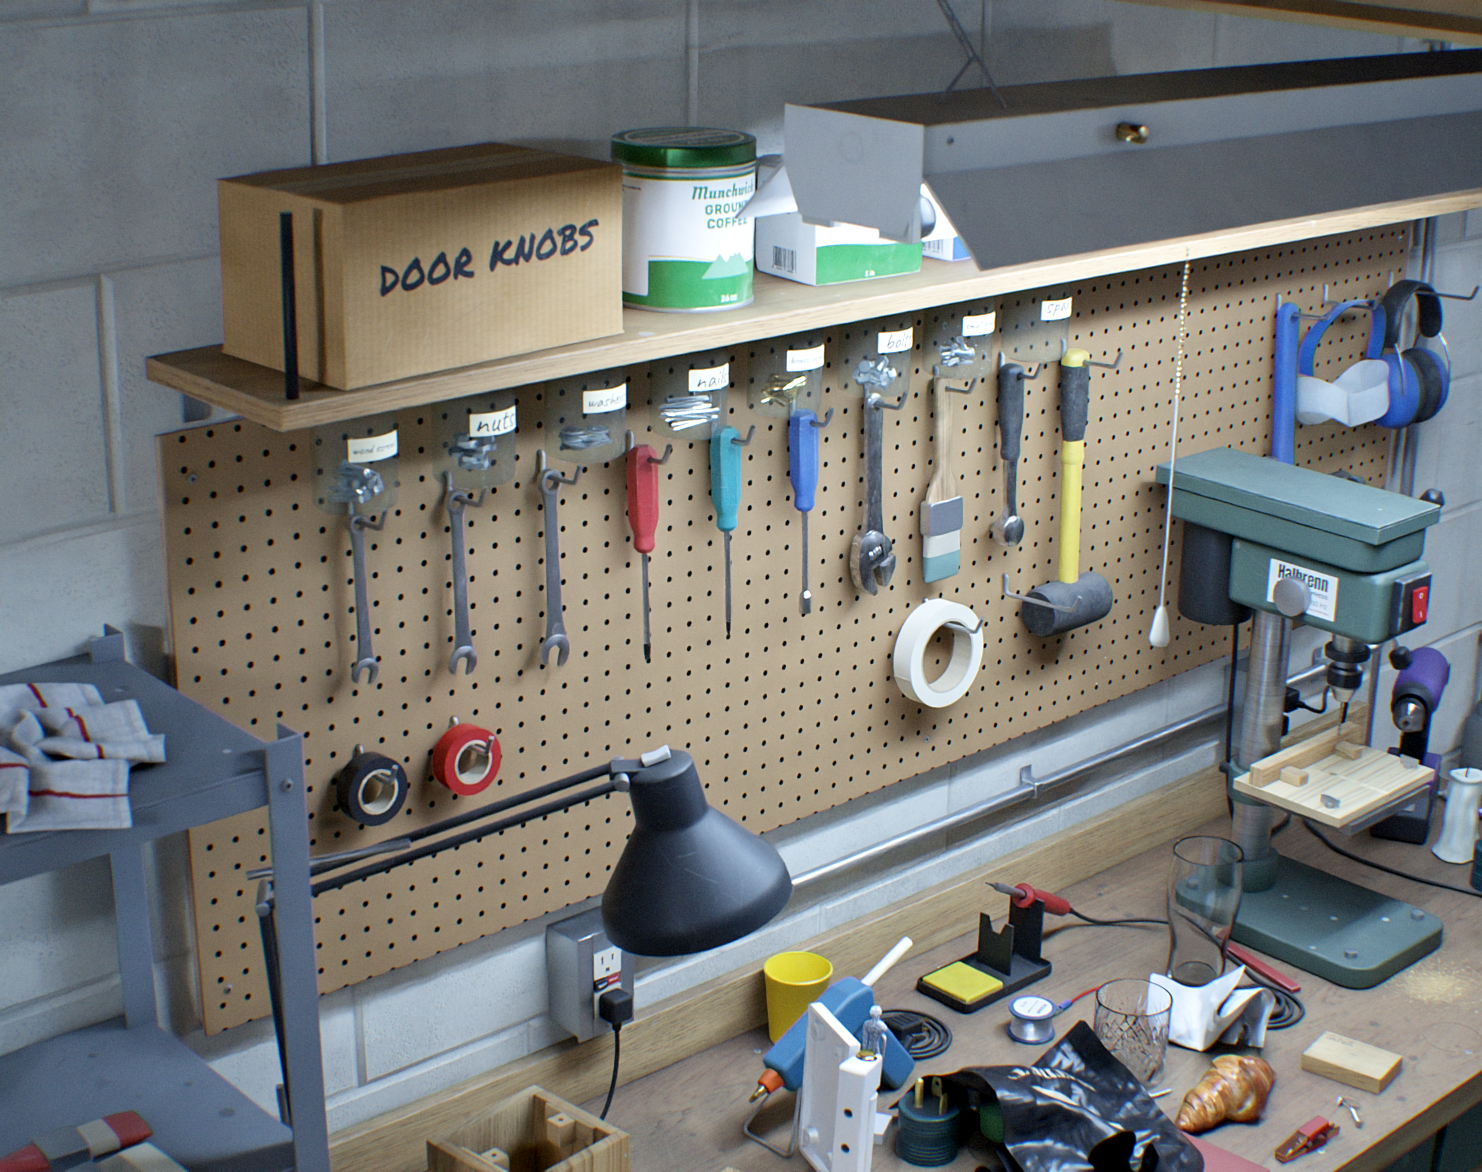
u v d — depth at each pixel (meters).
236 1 1.774
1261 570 2.578
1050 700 2.670
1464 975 2.581
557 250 1.811
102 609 1.828
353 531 1.926
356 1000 2.114
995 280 2.137
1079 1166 2.106
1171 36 2.562
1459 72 1.962
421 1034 2.175
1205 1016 2.442
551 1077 2.273
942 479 2.405
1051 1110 2.148
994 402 2.469
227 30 1.772
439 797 2.085
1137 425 2.652
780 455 2.270
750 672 2.319
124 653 1.811
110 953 1.913
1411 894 2.777
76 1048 1.869
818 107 1.591
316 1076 1.707
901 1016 2.432
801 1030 2.244
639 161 1.926
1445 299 3.108
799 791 2.414
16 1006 1.864
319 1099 1.714
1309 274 2.818
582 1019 2.241
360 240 1.670
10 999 1.856
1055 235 1.561
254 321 1.761
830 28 2.207
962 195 1.533
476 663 2.045
